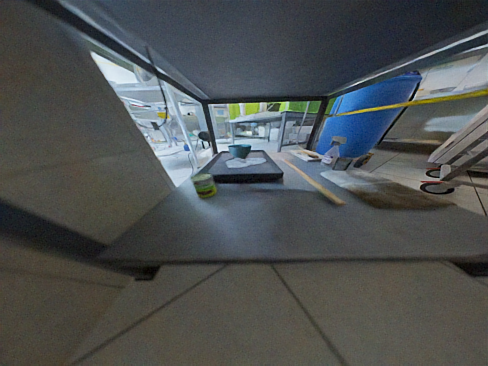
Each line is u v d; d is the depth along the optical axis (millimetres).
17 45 165
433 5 210
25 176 166
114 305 261
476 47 289
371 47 319
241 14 217
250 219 297
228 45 296
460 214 293
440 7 214
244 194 411
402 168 1018
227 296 270
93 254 216
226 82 529
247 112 2465
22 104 166
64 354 194
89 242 212
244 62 374
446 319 229
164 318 241
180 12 210
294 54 340
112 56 892
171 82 469
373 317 234
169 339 216
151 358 199
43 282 177
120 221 287
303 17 226
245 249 223
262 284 288
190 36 264
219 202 370
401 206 320
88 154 234
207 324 232
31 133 173
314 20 233
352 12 219
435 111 1460
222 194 415
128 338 218
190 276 308
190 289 283
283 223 282
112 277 265
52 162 190
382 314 238
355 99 908
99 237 246
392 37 285
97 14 209
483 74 1179
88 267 227
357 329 221
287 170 629
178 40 275
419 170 964
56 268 190
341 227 266
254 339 214
